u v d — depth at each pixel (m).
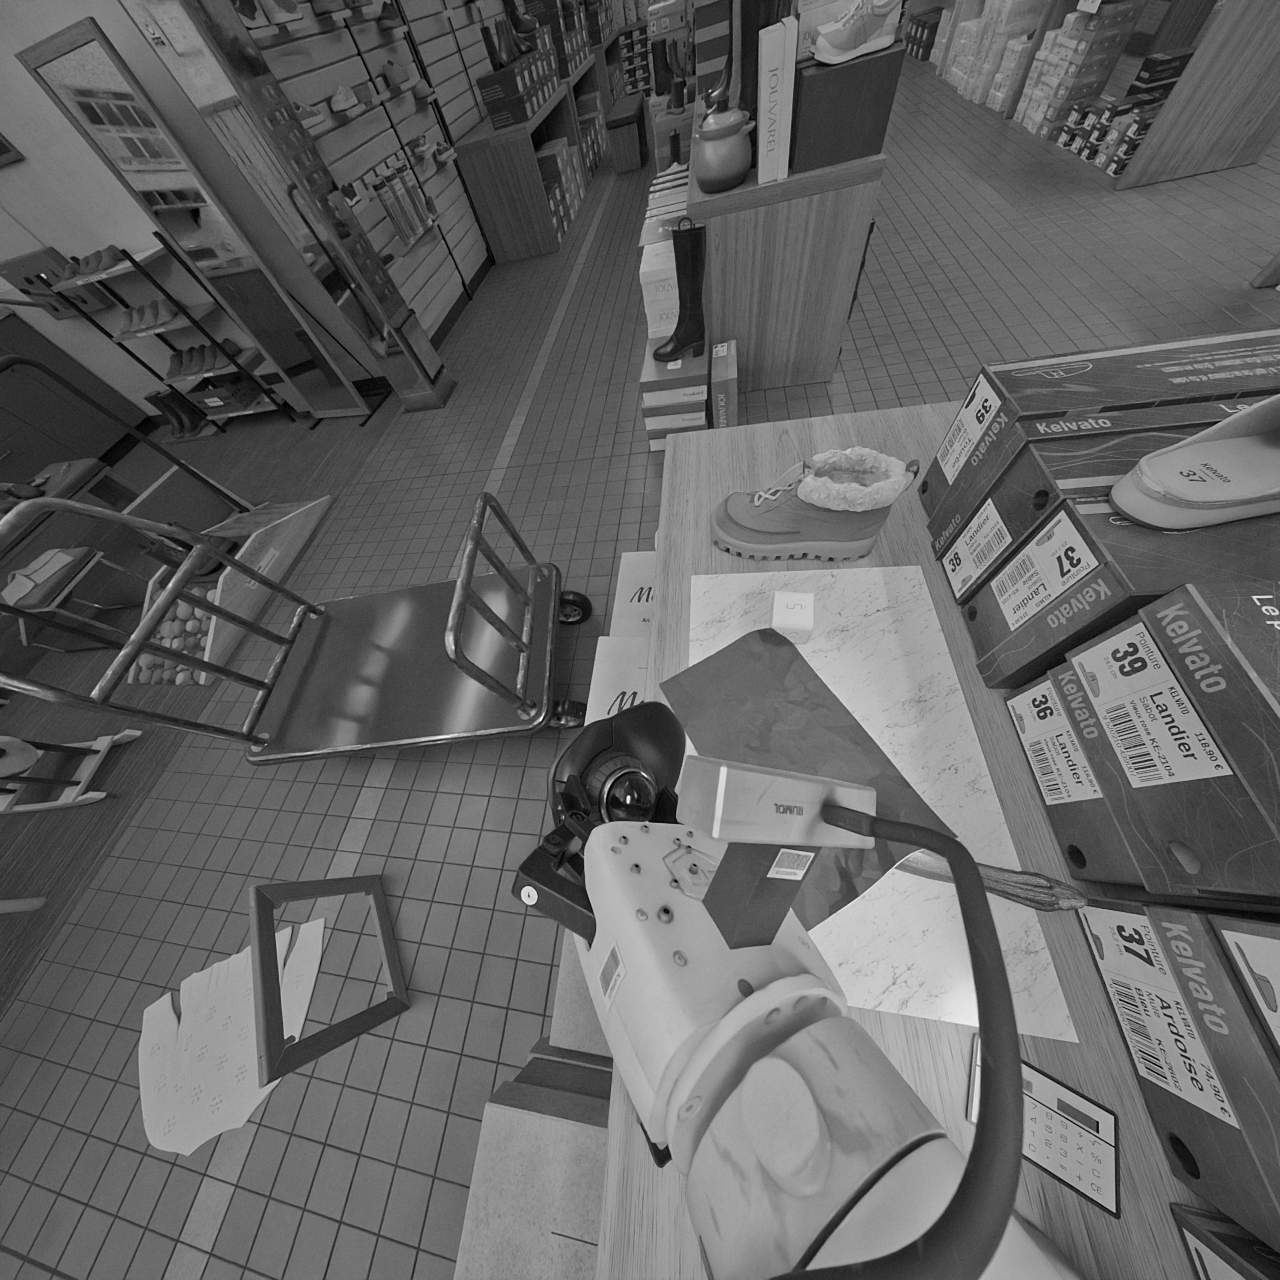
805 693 0.517
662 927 0.146
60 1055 1.183
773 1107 0.092
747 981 0.135
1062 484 0.379
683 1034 0.117
